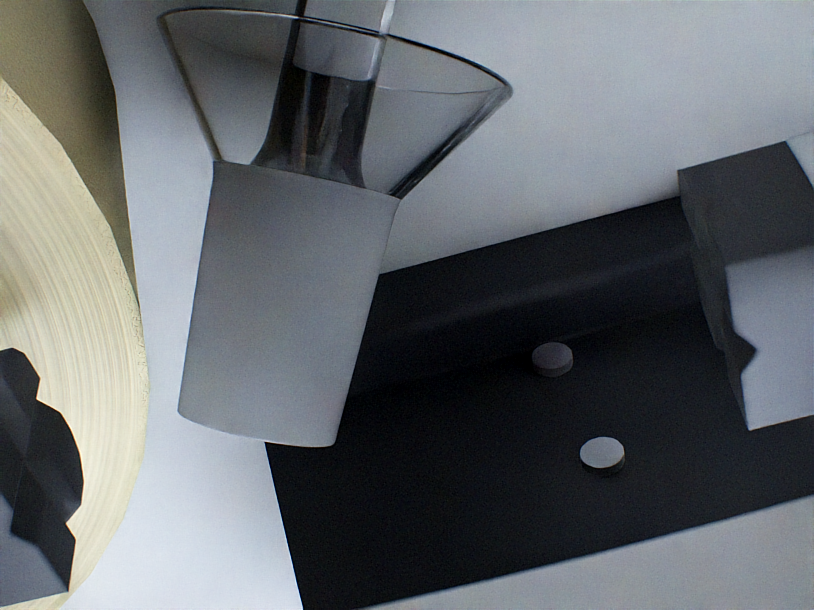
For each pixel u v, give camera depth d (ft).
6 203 0.393
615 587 0.209
